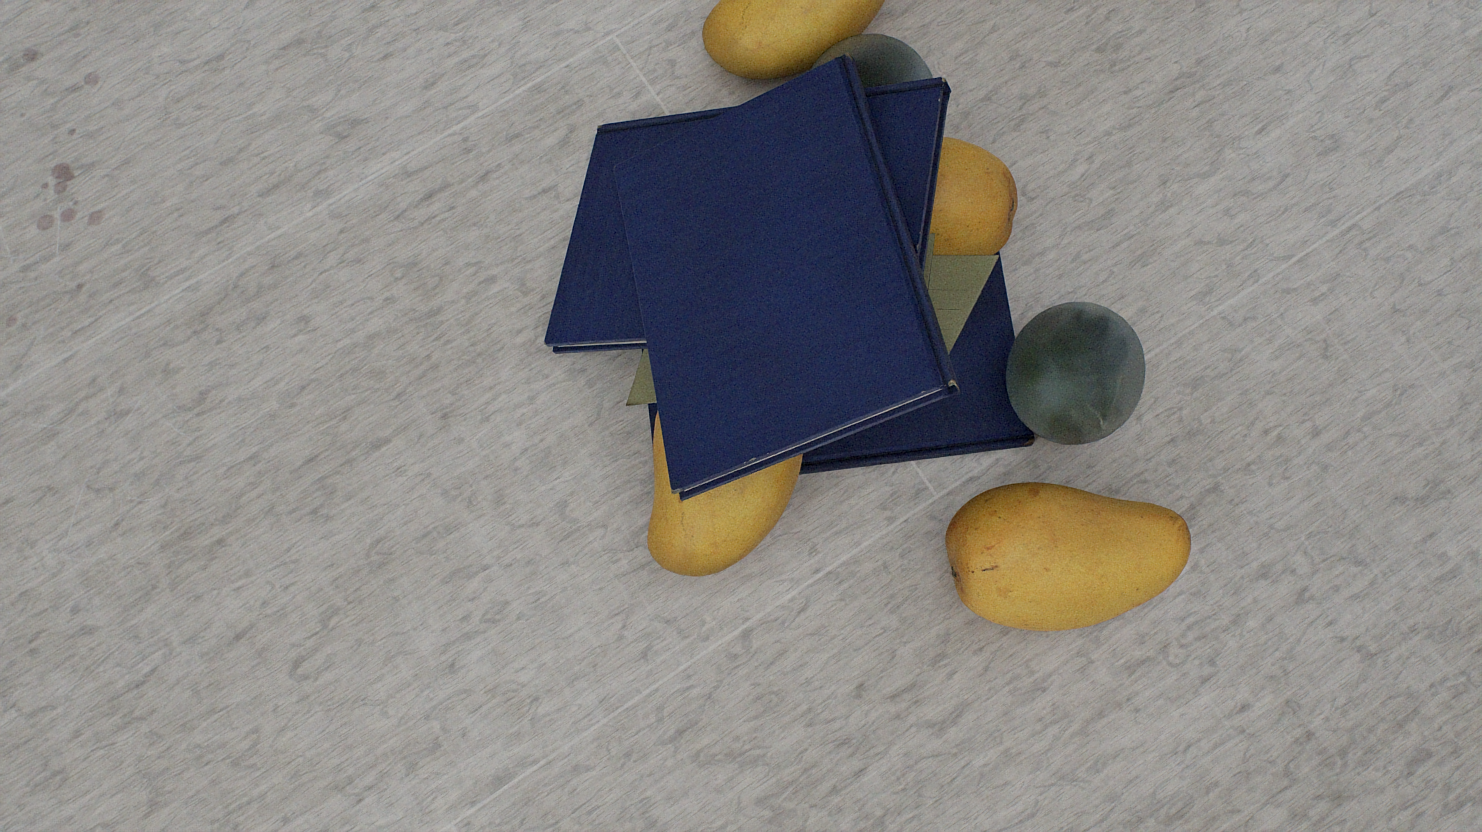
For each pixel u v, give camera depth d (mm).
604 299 644
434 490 663
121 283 686
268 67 714
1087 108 712
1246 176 704
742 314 590
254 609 649
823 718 640
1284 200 701
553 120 708
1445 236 697
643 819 629
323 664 644
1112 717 641
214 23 719
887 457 658
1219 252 694
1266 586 656
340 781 632
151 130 705
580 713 639
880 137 613
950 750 637
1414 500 666
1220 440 672
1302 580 656
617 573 654
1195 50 720
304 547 656
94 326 681
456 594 652
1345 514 664
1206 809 632
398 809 629
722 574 655
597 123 708
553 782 632
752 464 565
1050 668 646
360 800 630
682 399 585
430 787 631
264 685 641
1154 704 642
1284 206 700
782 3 665
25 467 664
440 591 652
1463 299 689
